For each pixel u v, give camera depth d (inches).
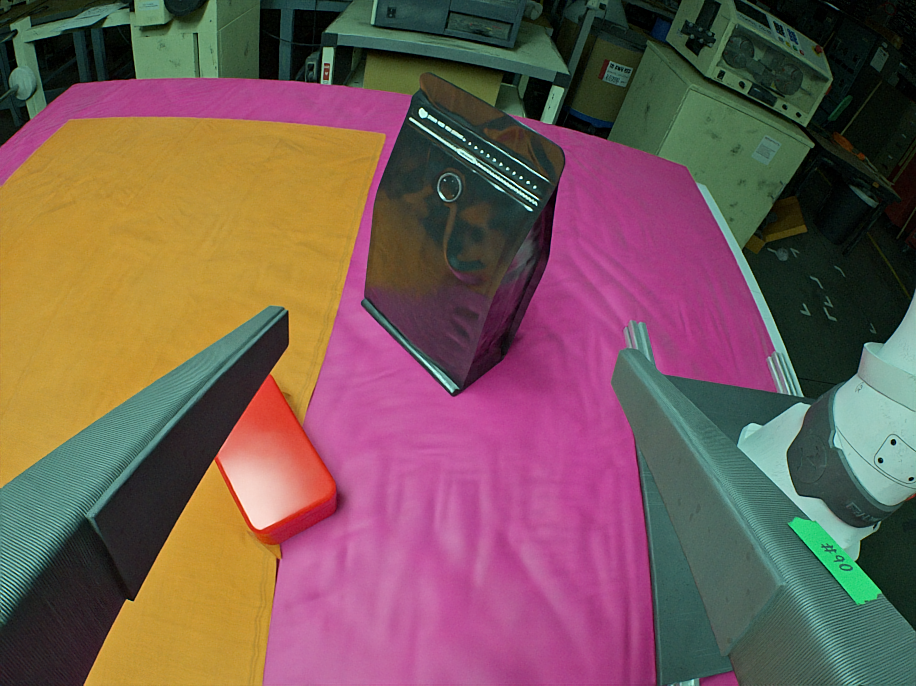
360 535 13.28
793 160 66.91
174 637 10.01
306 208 21.18
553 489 15.42
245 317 16.93
